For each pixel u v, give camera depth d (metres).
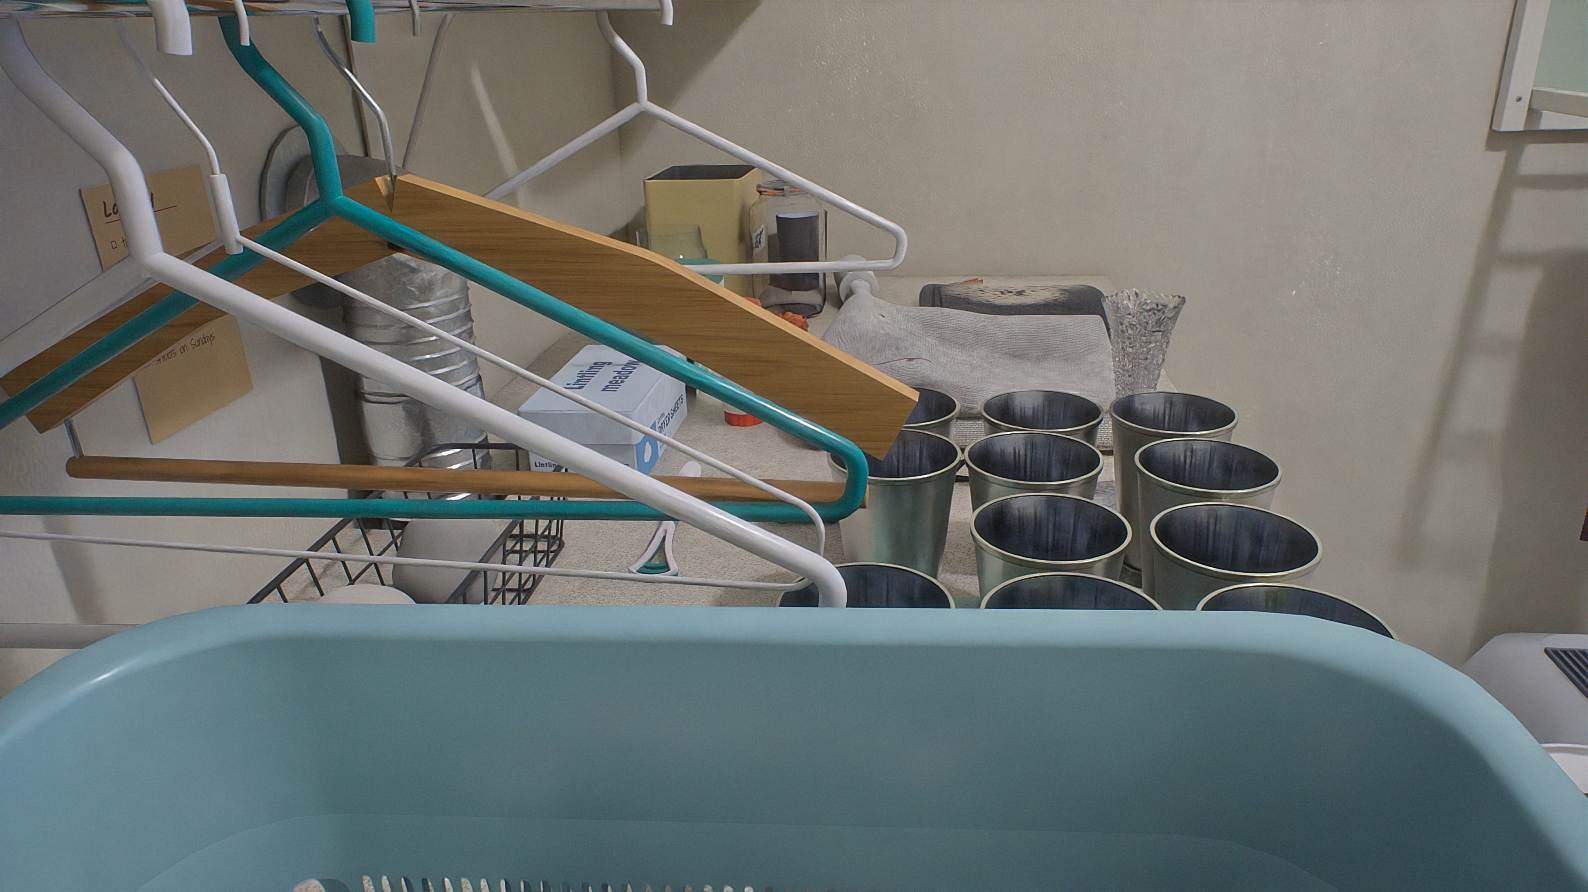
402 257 0.762
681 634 0.266
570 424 0.862
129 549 0.622
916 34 1.437
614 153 1.519
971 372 1.079
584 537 0.806
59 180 0.569
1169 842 0.271
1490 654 1.488
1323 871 0.254
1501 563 1.615
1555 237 1.434
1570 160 1.396
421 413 0.803
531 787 0.281
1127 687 0.260
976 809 0.273
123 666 0.261
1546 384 1.508
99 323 0.508
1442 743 0.225
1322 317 1.511
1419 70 1.378
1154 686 0.259
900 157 1.500
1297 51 1.388
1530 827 0.198
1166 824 0.270
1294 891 0.261
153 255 0.319
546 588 0.735
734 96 1.497
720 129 1.517
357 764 0.283
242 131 0.716
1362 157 1.426
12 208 0.540
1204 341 1.545
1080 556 0.571
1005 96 1.453
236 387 0.711
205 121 0.680
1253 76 1.405
